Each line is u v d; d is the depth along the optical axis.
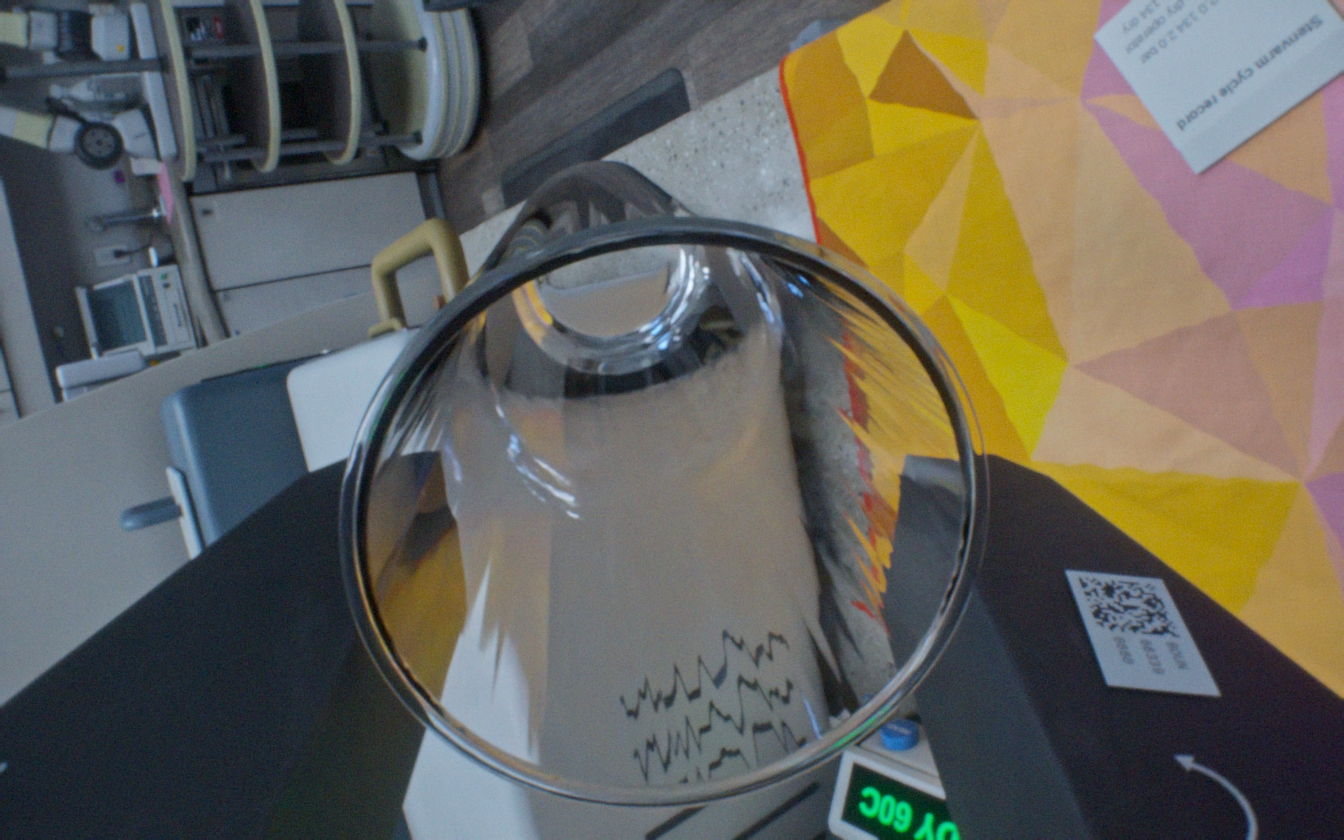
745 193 0.435
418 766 0.446
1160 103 0.260
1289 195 0.240
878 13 0.344
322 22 2.419
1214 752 0.060
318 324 0.709
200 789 0.058
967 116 0.321
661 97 1.898
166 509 0.499
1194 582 0.289
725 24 1.699
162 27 2.090
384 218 2.919
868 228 0.373
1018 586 0.078
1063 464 0.321
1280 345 0.251
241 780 0.058
